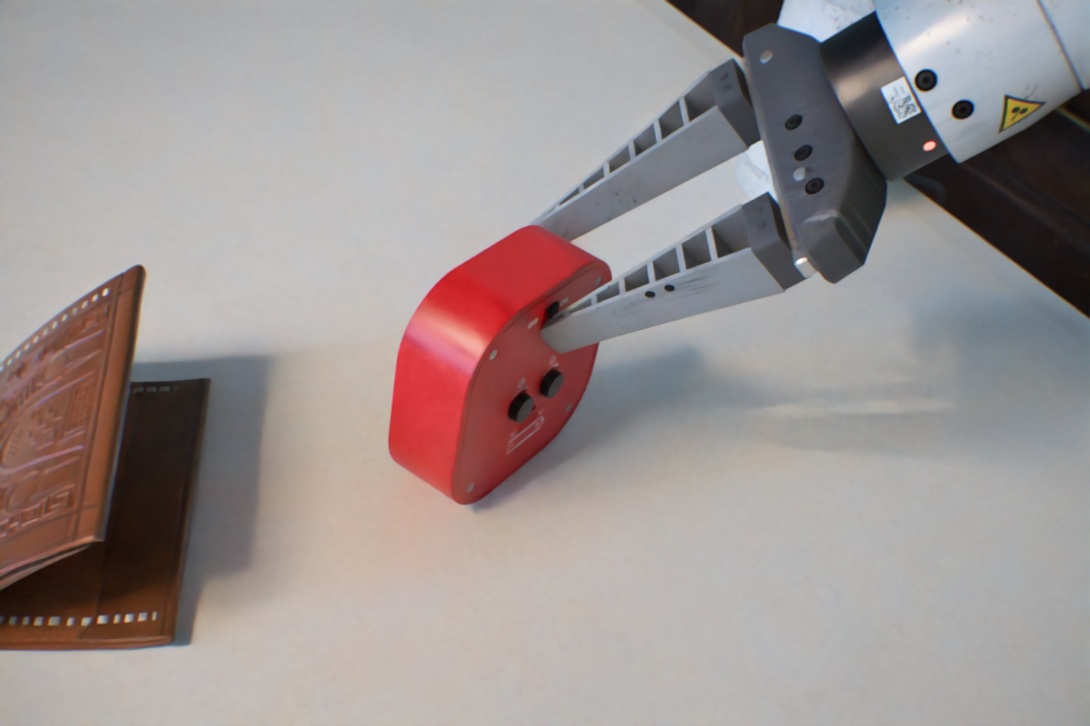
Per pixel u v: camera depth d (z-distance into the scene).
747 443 0.653
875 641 0.565
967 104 0.472
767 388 0.691
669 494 0.615
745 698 0.529
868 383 0.710
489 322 0.518
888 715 0.535
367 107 0.849
